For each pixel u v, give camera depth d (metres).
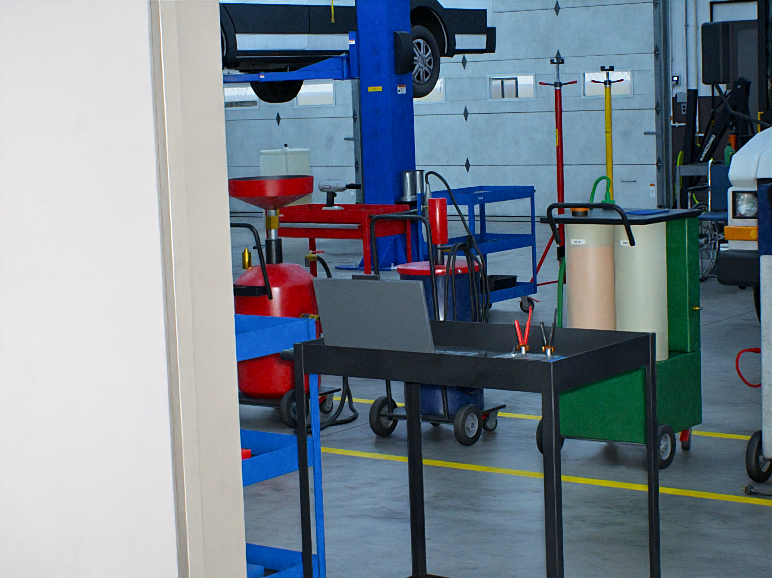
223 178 1.913
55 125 1.639
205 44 1.881
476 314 7.519
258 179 8.425
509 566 5.623
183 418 1.858
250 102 26.347
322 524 5.062
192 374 1.866
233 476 1.945
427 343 4.223
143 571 1.761
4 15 1.581
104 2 1.687
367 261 10.017
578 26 19.552
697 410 7.247
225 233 1.919
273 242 8.234
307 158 20.062
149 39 1.813
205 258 1.895
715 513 6.202
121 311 1.721
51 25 1.630
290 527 6.236
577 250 7.087
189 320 1.859
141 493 1.754
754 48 18.382
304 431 4.399
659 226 6.943
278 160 22.405
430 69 17.146
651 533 4.402
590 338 4.439
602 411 7.017
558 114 12.257
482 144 20.504
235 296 8.233
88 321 1.684
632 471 6.917
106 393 1.708
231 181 8.136
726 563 5.561
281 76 15.078
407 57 14.993
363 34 15.050
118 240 1.714
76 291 1.669
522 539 5.950
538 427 7.189
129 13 1.716
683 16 18.827
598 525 6.098
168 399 1.783
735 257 9.331
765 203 6.459
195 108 1.873
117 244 1.713
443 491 6.700
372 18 14.973
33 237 1.620
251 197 8.074
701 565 5.549
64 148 1.649
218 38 1.898
